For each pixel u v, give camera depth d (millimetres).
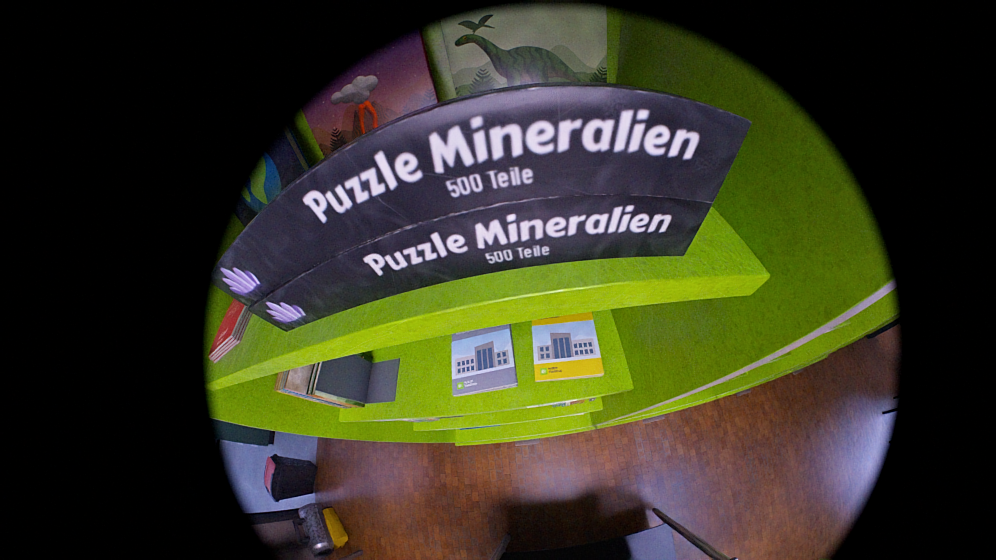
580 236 94
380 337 111
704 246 115
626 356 448
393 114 156
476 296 104
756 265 108
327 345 104
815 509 925
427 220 72
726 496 1176
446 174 57
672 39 72
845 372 1423
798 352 550
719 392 1066
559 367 436
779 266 96
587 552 963
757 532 993
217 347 99
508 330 470
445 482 1361
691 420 1462
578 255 106
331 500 1224
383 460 1421
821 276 68
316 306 97
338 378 359
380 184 53
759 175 86
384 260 85
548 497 1308
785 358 615
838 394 1336
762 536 966
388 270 92
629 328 406
